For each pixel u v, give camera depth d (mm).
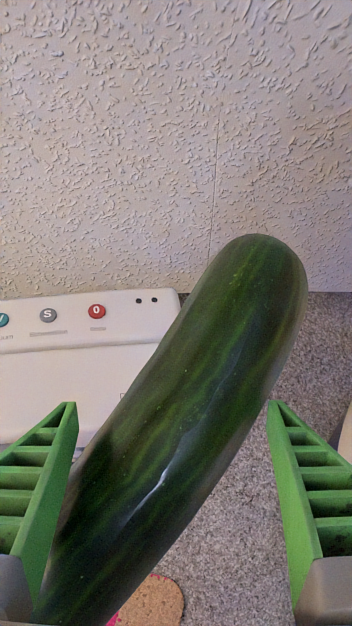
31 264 522
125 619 413
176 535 136
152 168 396
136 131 360
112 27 280
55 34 287
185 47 289
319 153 352
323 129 333
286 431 115
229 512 436
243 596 400
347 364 468
